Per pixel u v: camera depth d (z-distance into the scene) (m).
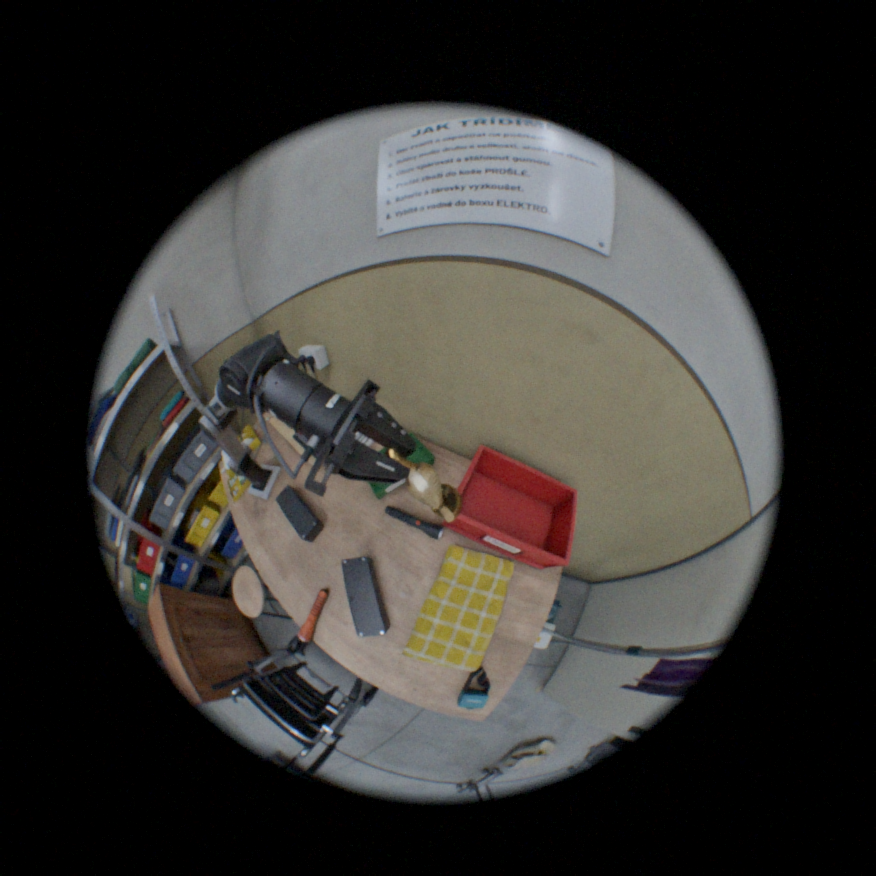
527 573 0.347
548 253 0.115
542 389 0.296
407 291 0.270
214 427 0.155
